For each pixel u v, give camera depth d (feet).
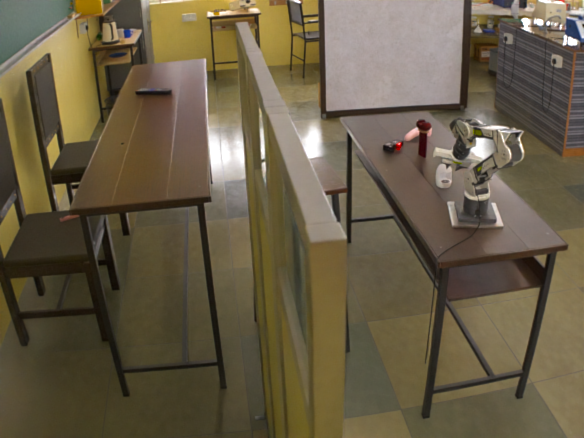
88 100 17.753
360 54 17.652
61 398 7.880
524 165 14.668
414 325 9.213
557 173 14.176
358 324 9.312
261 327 6.381
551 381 7.810
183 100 10.193
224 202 13.346
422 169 8.436
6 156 8.828
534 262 6.977
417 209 7.346
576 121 14.710
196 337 9.147
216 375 8.359
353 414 7.585
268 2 23.541
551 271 6.671
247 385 8.161
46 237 8.865
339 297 1.904
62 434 7.255
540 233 6.683
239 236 11.957
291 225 3.202
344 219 12.440
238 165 15.210
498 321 9.154
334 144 16.290
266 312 5.062
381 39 17.531
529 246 6.438
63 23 14.286
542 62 15.516
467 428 7.201
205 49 24.023
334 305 1.915
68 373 8.367
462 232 6.792
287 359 3.336
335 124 17.761
